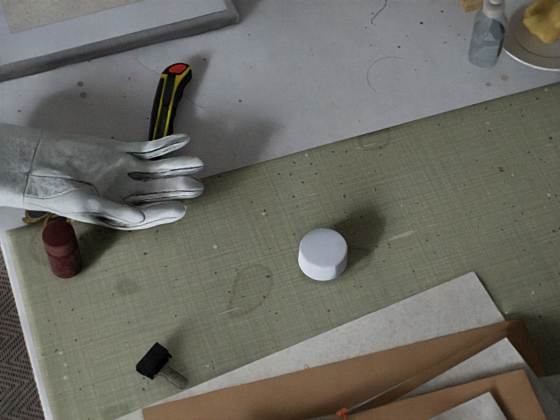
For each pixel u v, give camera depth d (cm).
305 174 134.2
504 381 116.6
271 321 123.8
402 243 129.3
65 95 140.3
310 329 123.4
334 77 142.2
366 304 125.1
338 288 126.1
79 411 118.0
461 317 124.0
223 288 126.0
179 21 144.3
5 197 125.9
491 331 122.8
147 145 132.9
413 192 133.0
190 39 145.4
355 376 119.9
